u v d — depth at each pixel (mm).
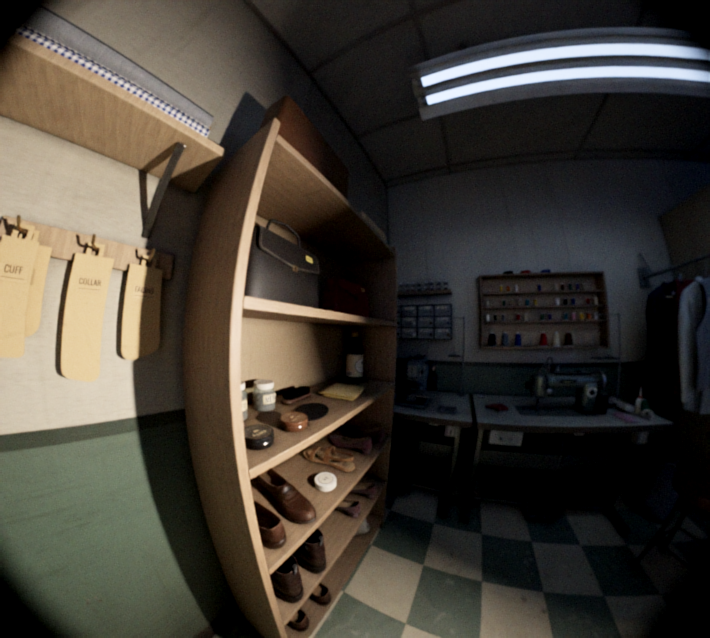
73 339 188
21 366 112
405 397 1299
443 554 634
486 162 1328
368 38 552
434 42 532
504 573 445
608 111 490
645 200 652
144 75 141
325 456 676
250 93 495
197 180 366
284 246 469
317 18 447
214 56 334
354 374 929
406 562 619
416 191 1727
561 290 1028
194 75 311
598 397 667
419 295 1646
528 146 1029
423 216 1681
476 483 1152
